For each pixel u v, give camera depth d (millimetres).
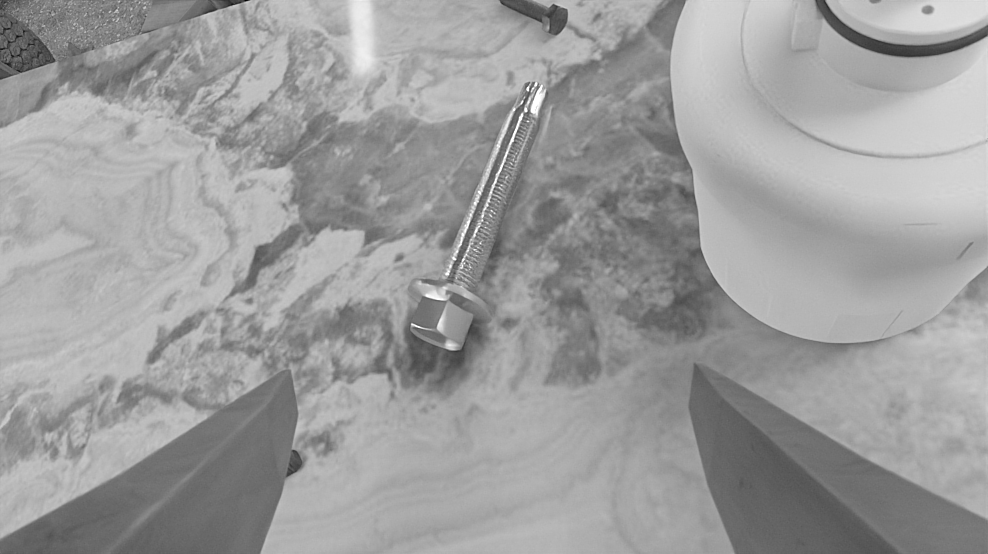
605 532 185
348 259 240
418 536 200
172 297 259
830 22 107
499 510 195
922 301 145
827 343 183
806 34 115
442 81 253
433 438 209
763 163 115
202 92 292
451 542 197
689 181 210
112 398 253
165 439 239
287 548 212
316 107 268
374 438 215
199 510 91
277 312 242
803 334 174
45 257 289
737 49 124
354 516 208
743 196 120
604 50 235
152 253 270
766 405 106
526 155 222
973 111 106
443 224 232
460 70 252
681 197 209
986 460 163
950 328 174
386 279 232
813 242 118
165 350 252
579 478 191
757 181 116
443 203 235
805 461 89
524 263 218
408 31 266
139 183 286
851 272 130
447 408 210
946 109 108
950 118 107
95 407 254
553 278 213
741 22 125
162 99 299
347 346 228
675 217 208
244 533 104
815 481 85
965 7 97
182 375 246
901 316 154
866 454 171
